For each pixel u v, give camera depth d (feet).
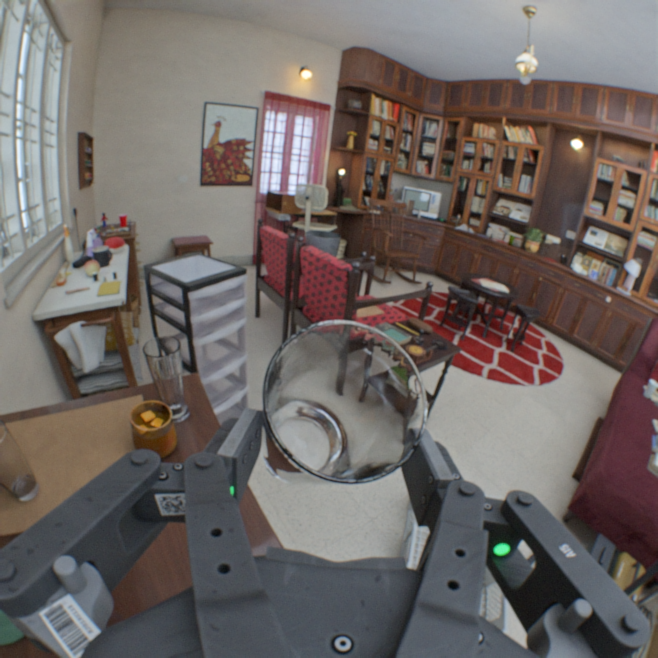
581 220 8.883
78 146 5.403
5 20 1.289
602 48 4.367
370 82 10.474
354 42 9.333
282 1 6.475
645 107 5.221
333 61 10.396
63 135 4.232
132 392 2.084
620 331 7.790
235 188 11.121
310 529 3.492
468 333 9.338
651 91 4.745
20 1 1.245
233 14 7.203
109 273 4.175
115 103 7.146
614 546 2.281
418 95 12.102
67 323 3.215
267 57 9.043
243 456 0.303
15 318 2.344
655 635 1.179
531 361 8.099
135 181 8.860
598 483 2.858
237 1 6.345
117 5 5.181
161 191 9.572
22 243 2.902
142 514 0.223
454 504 0.230
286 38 8.937
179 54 7.409
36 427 1.510
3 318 2.056
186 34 7.111
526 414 5.925
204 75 8.288
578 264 9.081
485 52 7.703
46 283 3.512
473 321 10.278
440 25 6.763
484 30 6.265
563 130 8.918
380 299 5.263
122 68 6.638
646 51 3.291
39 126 3.058
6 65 1.668
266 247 7.472
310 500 3.907
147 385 2.189
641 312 7.018
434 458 0.311
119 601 0.827
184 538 1.214
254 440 0.355
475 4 5.054
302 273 6.176
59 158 4.406
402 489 4.188
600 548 2.322
